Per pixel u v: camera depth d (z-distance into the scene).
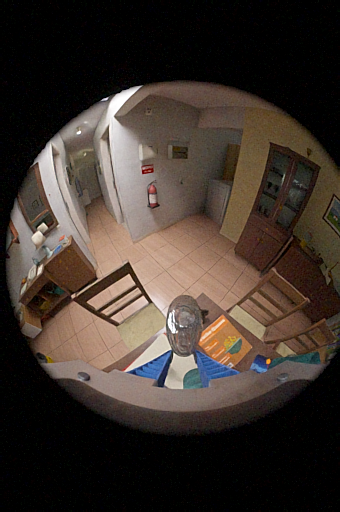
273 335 0.984
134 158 1.006
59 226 0.754
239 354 0.400
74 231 1.011
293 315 1.117
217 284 1.525
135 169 1.135
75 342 0.739
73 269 0.990
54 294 0.907
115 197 1.913
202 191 2.400
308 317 1.016
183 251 1.903
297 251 0.899
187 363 0.384
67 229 0.874
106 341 0.898
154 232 2.173
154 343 0.443
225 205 2.087
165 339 0.462
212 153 1.739
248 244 1.564
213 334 0.484
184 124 0.931
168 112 0.636
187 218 2.624
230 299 1.378
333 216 0.460
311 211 0.758
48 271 0.689
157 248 1.922
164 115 0.663
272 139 0.564
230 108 0.485
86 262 1.179
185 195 2.131
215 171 2.207
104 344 0.865
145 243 1.992
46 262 0.633
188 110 0.699
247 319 0.782
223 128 0.905
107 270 1.561
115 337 0.959
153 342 0.446
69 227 0.887
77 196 2.031
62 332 0.741
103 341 0.888
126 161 0.967
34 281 0.454
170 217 2.245
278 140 0.513
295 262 0.982
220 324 0.519
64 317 0.905
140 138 0.822
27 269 0.446
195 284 1.515
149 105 0.418
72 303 1.093
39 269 0.559
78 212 1.660
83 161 2.601
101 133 0.673
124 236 2.113
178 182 1.792
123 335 0.659
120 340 0.948
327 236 0.659
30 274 0.454
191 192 2.188
